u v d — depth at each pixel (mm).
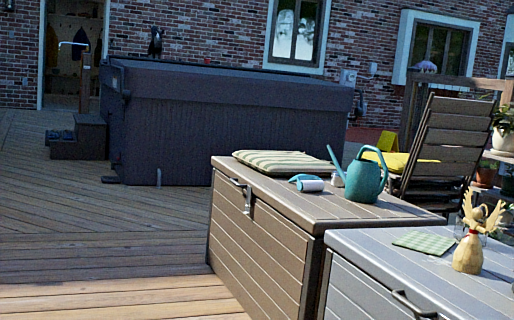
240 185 2255
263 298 2110
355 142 8734
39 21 8391
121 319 2135
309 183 2112
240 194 2369
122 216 3494
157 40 5483
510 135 2776
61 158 5041
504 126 2933
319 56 10419
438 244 1571
